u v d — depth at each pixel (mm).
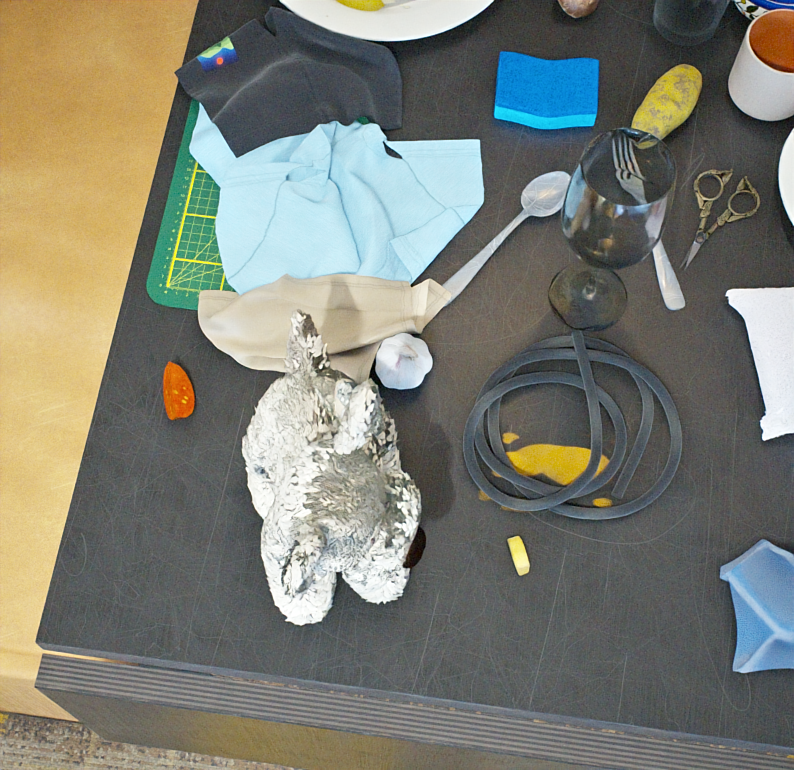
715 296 1193
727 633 1064
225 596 1073
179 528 1097
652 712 1037
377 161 1238
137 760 1733
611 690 1044
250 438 999
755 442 1133
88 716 1189
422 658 1053
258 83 1250
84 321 1513
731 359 1166
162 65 1670
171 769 1729
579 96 1251
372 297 1166
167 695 1069
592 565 1086
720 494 1113
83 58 1673
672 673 1050
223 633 1060
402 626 1064
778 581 1071
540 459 1125
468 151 1253
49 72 1664
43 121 1634
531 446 1130
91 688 1070
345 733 1066
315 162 1205
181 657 1052
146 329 1174
